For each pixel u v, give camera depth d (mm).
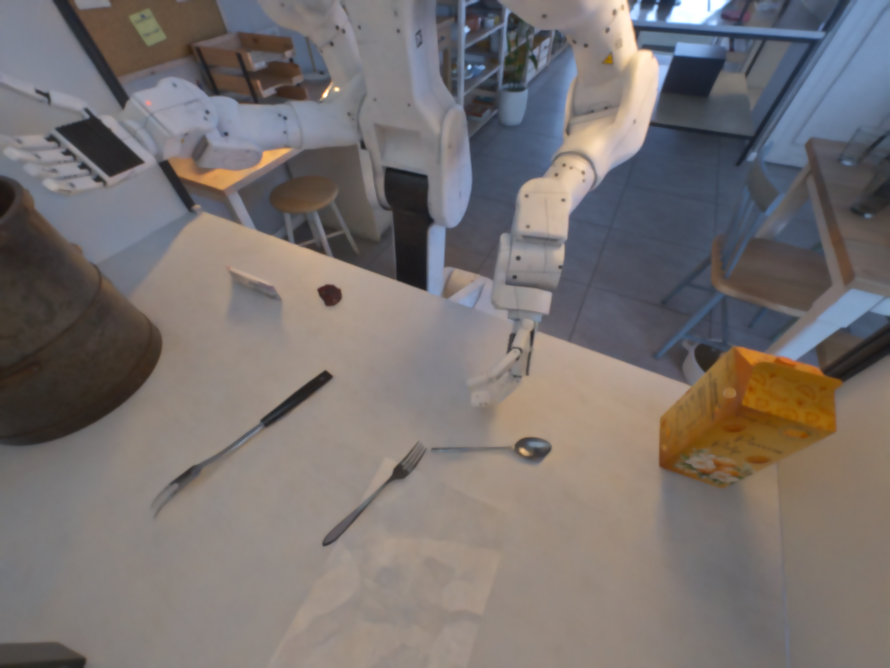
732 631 422
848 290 928
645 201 2472
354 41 702
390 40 579
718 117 2802
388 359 681
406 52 584
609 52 552
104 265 875
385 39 582
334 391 639
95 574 470
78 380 561
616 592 448
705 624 427
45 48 688
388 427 593
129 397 637
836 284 980
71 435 594
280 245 914
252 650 419
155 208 946
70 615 443
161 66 1428
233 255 892
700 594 445
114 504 524
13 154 402
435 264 974
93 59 745
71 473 554
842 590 378
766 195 1061
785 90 2371
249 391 642
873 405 425
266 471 551
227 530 500
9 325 470
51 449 579
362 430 591
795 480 498
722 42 3918
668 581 454
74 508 522
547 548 479
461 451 566
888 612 329
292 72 1623
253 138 656
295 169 2099
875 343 430
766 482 528
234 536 495
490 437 579
